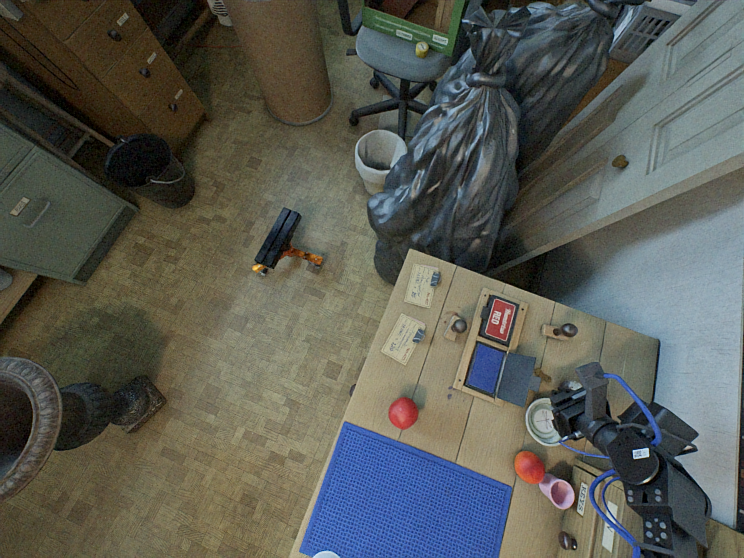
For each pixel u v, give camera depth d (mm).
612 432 456
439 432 609
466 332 668
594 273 1019
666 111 692
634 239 889
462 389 627
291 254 1433
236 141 1680
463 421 616
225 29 1917
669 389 619
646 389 645
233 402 1300
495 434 611
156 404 1241
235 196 1582
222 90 1778
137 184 1454
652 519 340
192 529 1168
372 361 645
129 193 1569
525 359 600
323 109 1711
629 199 691
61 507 1175
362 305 1438
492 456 600
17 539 1143
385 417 614
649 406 433
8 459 833
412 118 1757
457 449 601
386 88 1694
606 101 971
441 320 674
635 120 785
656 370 664
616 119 867
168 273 1454
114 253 1474
